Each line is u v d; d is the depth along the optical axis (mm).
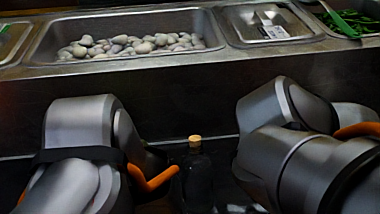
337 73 737
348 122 388
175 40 932
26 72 715
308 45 743
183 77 716
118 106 318
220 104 742
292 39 761
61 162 277
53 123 294
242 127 345
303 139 285
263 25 888
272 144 297
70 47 931
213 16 913
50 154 283
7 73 715
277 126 315
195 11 968
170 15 969
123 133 301
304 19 849
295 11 895
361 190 224
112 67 712
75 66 725
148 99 727
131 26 971
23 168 723
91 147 282
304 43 752
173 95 728
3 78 699
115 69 704
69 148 284
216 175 676
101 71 701
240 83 729
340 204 230
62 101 307
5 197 661
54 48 926
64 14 988
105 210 264
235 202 620
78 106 299
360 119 396
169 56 738
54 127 293
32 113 721
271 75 728
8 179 699
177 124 752
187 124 753
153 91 722
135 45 917
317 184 247
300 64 724
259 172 296
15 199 656
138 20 967
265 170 291
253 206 611
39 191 265
